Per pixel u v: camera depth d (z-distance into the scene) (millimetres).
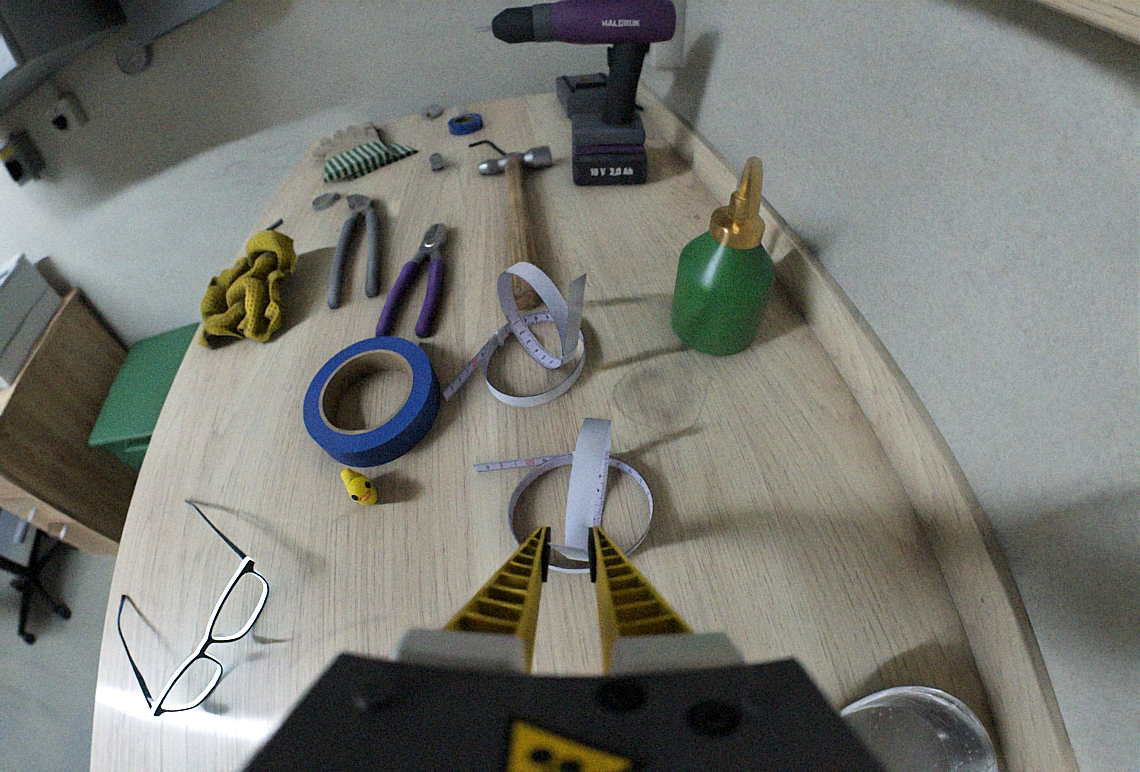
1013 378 174
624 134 480
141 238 873
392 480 299
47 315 785
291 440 324
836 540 249
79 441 856
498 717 53
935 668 182
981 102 152
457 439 319
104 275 907
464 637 79
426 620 237
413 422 303
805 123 320
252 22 598
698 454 299
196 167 792
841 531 252
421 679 60
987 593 177
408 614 239
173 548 260
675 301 350
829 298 330
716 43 421
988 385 193
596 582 150
